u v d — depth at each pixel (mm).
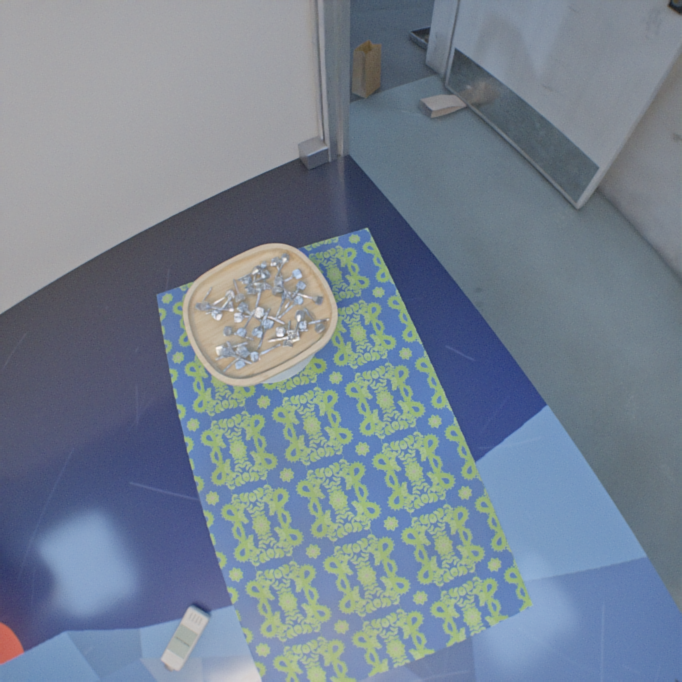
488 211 1590
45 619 399
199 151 583
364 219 652
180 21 402
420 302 592
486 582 438
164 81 458
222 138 587
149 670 385
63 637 391
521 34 1345
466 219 1570
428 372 548
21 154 414
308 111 630
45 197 484
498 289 1445
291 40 503
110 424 515
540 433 515
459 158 1709
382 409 528
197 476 490
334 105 597
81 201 528
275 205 663
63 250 574
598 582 431
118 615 412
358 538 463
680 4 774
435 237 1533
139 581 433
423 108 1843
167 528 463
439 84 1938
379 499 482
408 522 470
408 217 1570
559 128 1457
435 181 1649
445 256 1498
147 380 542
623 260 1509
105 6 338
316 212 657
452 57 1748
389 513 475
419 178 1655
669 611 404
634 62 1024
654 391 1284
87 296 595
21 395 527
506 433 516
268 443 509
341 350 560
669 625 395
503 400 534
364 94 1863
